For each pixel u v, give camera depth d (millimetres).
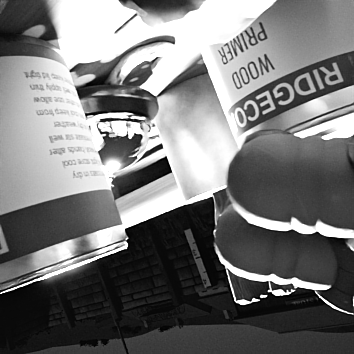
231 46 260
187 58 396
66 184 248
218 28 194
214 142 446
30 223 233
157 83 433
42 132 248
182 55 385
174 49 346
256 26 250
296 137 59
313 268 66
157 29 197
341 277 66
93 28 285
